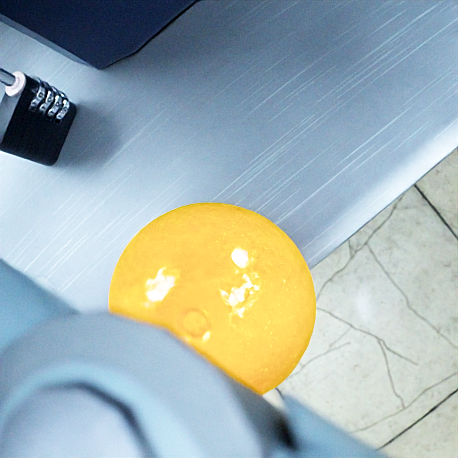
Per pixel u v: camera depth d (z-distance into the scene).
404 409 1.064
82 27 0.175
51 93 0.198
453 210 1.082
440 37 0.212
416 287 1.081
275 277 0.143
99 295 0.222
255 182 0.217
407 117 0.212
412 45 0.213
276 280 0.142
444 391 1.057
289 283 0.146
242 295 0.136
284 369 0.150
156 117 0.224
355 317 1.091
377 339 1.082
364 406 1.075
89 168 0.227
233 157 0.219
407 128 0.211
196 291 0.134
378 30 0.216
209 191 0.219
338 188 0.213
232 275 0.136
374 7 0.217
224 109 0.221
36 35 0.168
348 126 0.214
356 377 1.082
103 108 0.228
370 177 0.212
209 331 0.134
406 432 1.059
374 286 1.091
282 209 0.215
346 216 0.212
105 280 0.222
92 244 0.224
